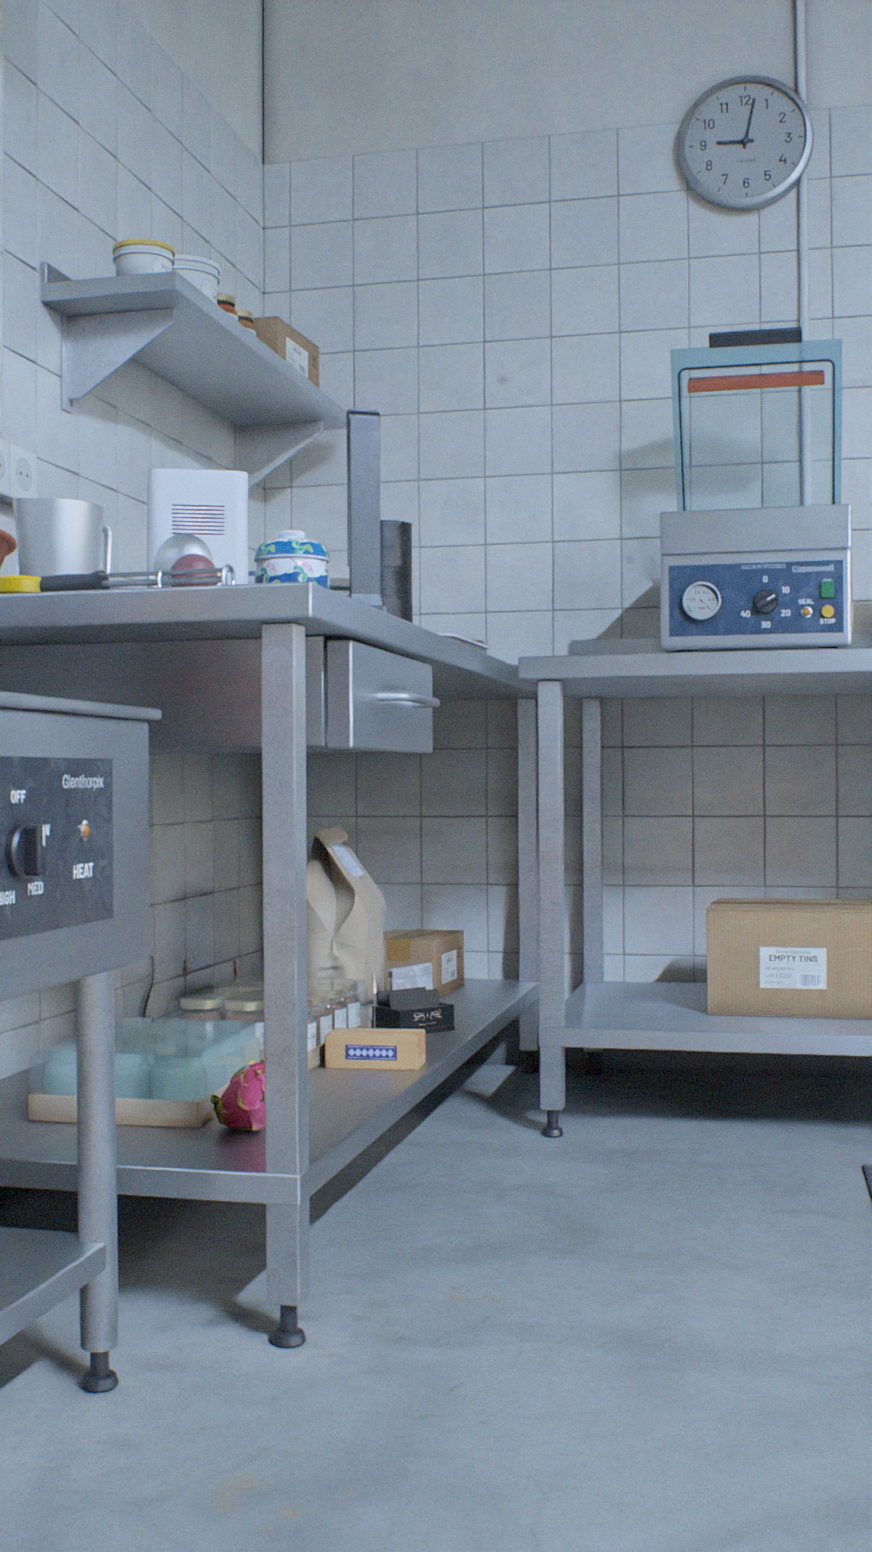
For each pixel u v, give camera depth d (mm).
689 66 3288
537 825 3299
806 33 3230
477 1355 1670
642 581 3315
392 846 3448
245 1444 1445
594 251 3335
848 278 3212
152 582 1765
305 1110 1711
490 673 2632
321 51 3479
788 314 3241
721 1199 2287
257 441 3322
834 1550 1233
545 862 2691
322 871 2816
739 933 2791
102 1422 1495
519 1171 2463
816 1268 1957
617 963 3333
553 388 3358
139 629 1761
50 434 2487
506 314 3381
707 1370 1621
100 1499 1332
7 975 1316
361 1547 1247
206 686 1885
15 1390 1575
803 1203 2260
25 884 1341
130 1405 1537
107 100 2694
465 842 3409
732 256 3267
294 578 1908
